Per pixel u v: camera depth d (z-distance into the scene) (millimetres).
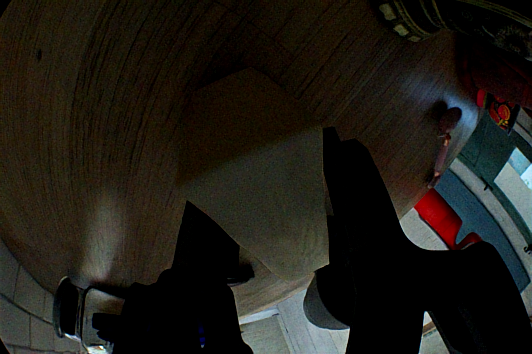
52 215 63
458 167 1045
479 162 677
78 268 107
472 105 141
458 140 185
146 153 73
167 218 104
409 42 71
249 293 275
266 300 361
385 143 124
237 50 59
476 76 77
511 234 507
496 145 425
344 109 93
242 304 330
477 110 157
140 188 83
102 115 53
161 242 118
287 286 314
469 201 1002
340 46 68
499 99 87
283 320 2635
